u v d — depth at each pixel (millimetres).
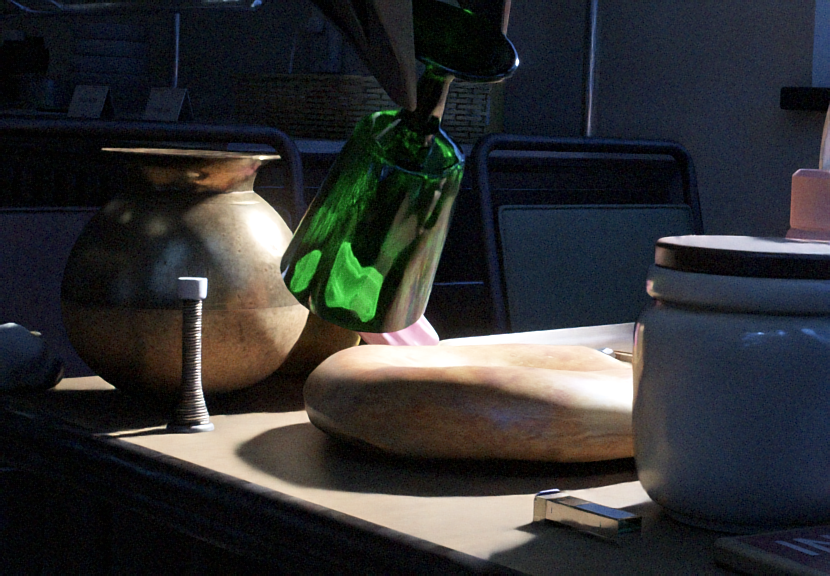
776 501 735
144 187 984
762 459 732
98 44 3113
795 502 737
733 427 732
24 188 2277
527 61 2610
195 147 1914
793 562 660
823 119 2199
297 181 1636
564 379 858
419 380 848
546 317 1855
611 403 858
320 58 2958
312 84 2384
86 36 3120
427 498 792
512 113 2634
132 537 2079
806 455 735
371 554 722
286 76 2192
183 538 1997
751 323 733
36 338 1018
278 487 801
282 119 2203
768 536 700
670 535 742
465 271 2112
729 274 740
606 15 2487
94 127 1505
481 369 854
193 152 1058
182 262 953
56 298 1451
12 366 1007
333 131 2214
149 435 912
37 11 2420
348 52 2942
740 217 2298
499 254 1830
